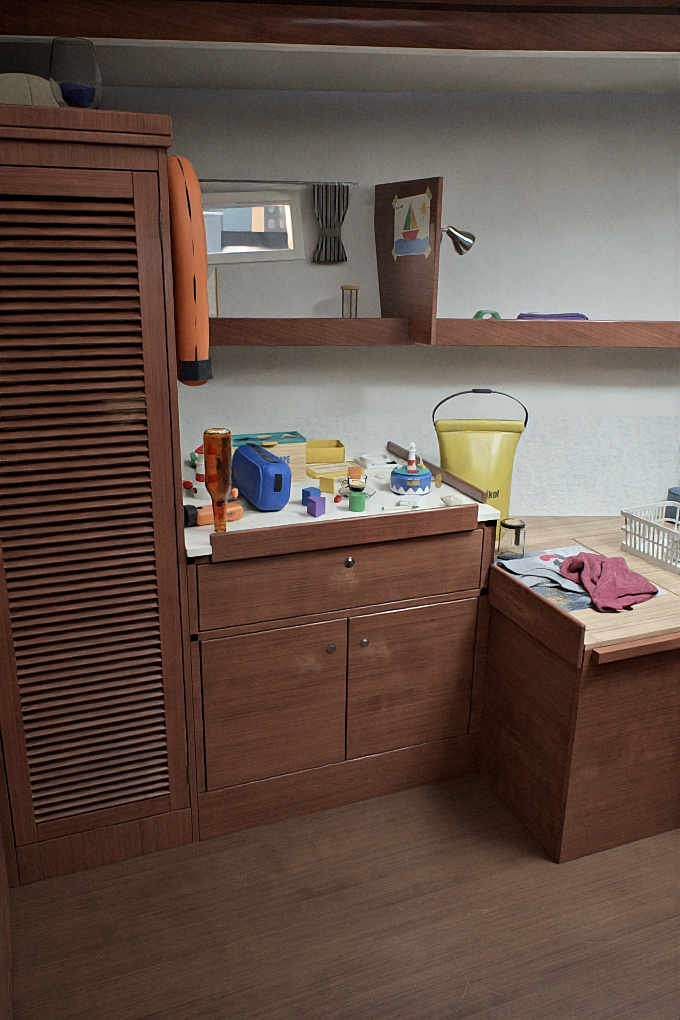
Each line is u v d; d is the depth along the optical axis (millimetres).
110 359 1540
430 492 2085
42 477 1551
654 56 1838
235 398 2419
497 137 2409
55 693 1690
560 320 2272
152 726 1798
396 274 2302
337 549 1828
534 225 2426
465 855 1894
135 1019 1487
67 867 1818
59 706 1710
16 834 1749
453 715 2097
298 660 1877
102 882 1800
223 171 2343
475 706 2116
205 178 2337
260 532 1734
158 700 1784
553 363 2470
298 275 2388
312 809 2021
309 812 2020
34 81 1529
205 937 1663
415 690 2028
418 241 2158
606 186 2428
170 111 2313
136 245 1489
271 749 1923
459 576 1973
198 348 1643
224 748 1875
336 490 2090
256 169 2355
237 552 1728
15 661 1636
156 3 1671
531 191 2421
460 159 2408
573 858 1883
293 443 2126
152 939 1656
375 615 1918
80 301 1492
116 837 1841
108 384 1547
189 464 2310
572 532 2347
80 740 1745
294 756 1953
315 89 2333
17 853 1763
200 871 1835
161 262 1513
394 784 2094
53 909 1726
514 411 2491
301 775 1978
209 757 1867
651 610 1856
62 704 1698
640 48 1821
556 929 1694
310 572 1821
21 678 1658
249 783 1930
